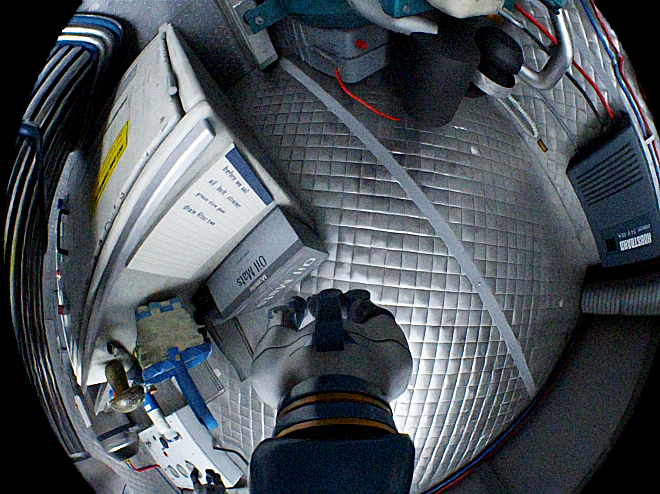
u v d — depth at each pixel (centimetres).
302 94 75.7
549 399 42.1
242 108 78.7
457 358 55.5
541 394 44.1
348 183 67.6
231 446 57.7
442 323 58.0
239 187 25.7
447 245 61.1
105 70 20.5
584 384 27.4
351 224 65.6
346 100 72.8
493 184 61.9
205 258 31.7
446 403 53.3
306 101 74.8
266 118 75.8
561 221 55.5
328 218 66.7
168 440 44.7
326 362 9.6
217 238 30.4
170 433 49.0
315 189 68.6
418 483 47.3
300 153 71.3
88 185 18.1
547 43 23.3
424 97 39.1
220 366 63.5
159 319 26.2
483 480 33.3
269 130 74.6
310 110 73.8
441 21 55.8
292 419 6.4
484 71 36.9
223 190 23.8
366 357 10.2
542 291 53.6
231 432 58.8
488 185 62.1
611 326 26.8
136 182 14.7
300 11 36.4
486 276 58.1
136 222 14.5
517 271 56.6
